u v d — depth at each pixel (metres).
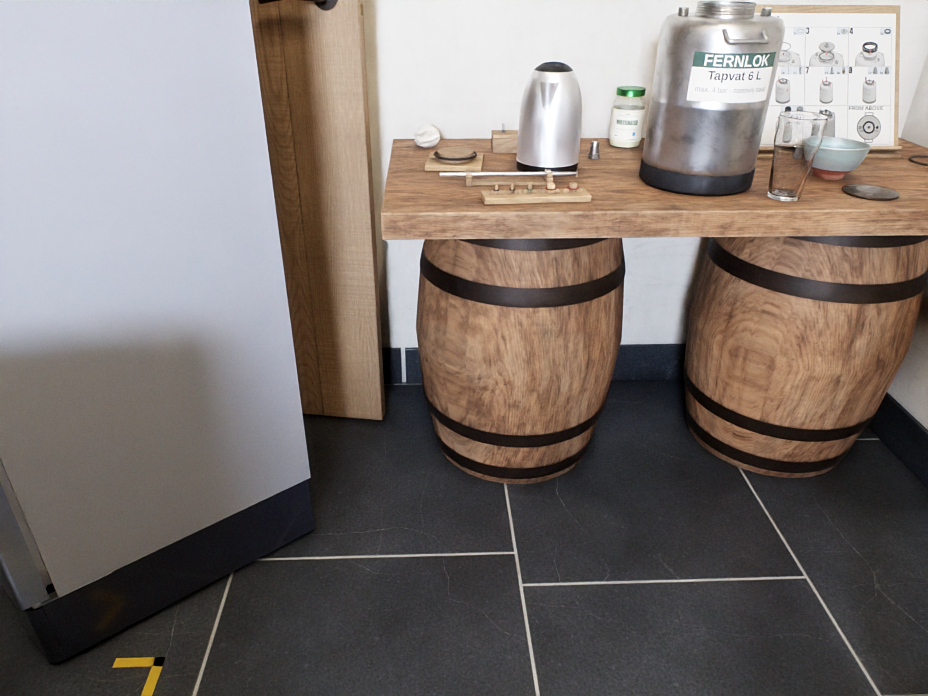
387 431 1.873
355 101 1.478
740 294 1.545
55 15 0.866
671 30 1.230
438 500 1.637
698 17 1.217
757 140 1.291
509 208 1.243
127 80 0.947
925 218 1.263
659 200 1.290
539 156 1.409
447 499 1.640
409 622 1.337
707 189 1.301
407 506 1.618
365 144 1.522
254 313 1.221
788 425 1.602
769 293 1.492
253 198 1.134
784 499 1.647
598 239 1.407
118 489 1.184
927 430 1.687
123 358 1.098
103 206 0.991
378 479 1.701
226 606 1.367
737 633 1.320
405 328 1.998
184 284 1.116
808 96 1.571
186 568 1.346
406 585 1.415
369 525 1.563
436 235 1.241
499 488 1.675
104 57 0.919
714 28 1.175
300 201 1.613
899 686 1.226
